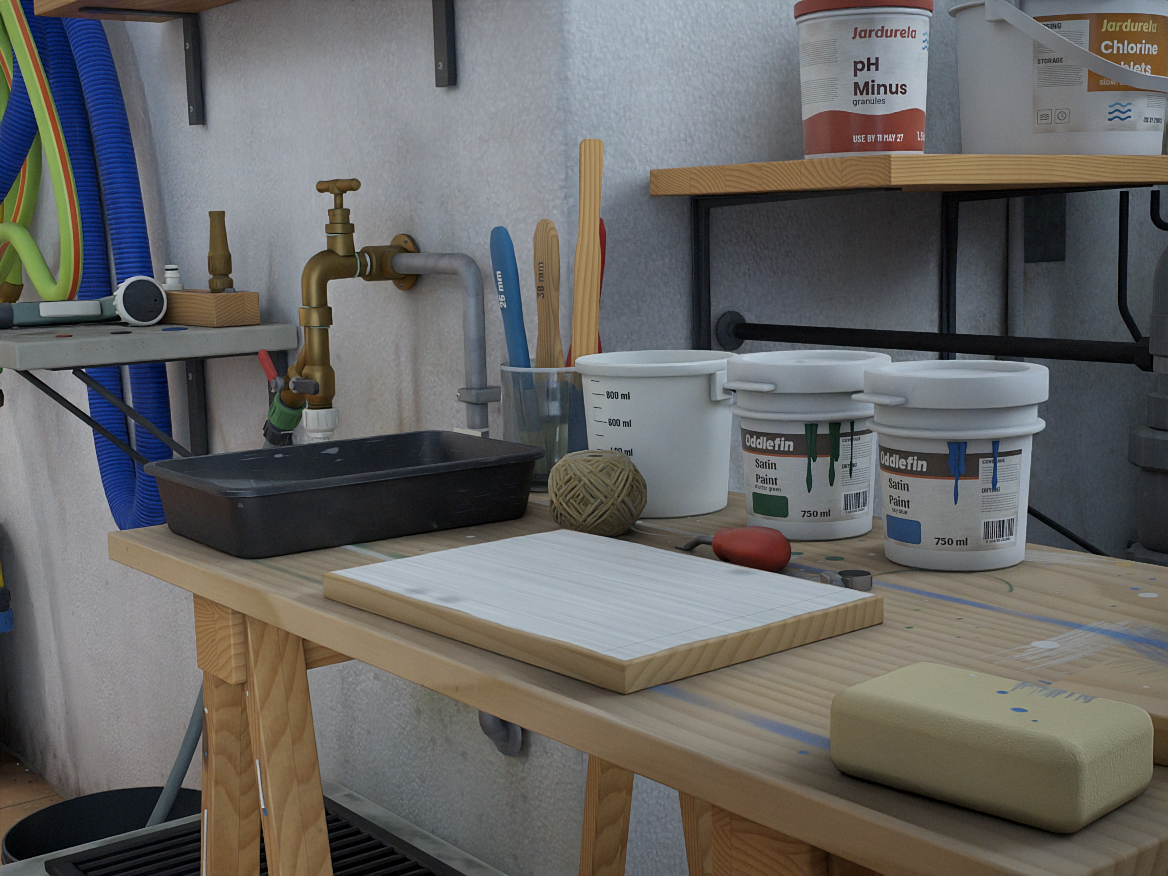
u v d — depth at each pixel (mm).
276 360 1921
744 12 1566
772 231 1619
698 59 1537
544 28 1454
